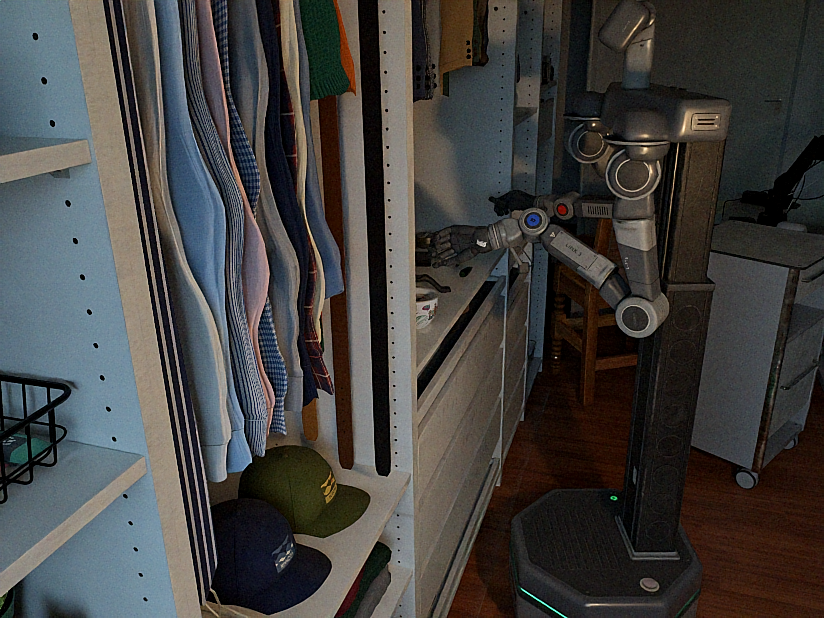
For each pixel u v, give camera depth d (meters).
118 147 0.575
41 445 0.644
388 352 1.414
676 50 3.798
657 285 1.467
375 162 1.227
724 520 2.441
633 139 1.335
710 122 1.314
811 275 2.379
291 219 0.955
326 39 1.003
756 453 2.527
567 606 1.814
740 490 2.598
